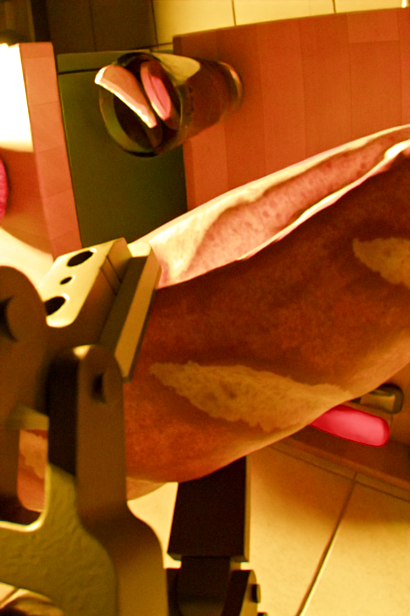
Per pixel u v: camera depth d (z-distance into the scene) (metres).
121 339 0.058
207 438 0.073
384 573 0.196
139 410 0.076
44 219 0.356
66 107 0.361
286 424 0.074
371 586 0.190
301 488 0.295
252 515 0.281
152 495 0.322
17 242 0.405
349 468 0.297
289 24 0.306
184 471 0.078
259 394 0.074
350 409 0.291
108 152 0.405
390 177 0.072
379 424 0.265
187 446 0.074
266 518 0.274
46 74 0.341
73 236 0.378
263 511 0.282
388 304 0.064
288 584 0.212
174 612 0.065
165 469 0.076
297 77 0.315
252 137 0.361
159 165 0.471
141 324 0.067
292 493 0.293
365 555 0.215
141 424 0.075
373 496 0.264
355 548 0.224
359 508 0.257
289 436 0.347
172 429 0.074
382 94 0.267
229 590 0.063
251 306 0.072
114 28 1.406
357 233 0.069
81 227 0.385
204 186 0.414
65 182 0.366
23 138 0.347
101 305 0.065
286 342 0.068
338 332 0.066
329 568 0.215
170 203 0.494
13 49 0.326
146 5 1.281
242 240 0.087
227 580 0.067
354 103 0.285
